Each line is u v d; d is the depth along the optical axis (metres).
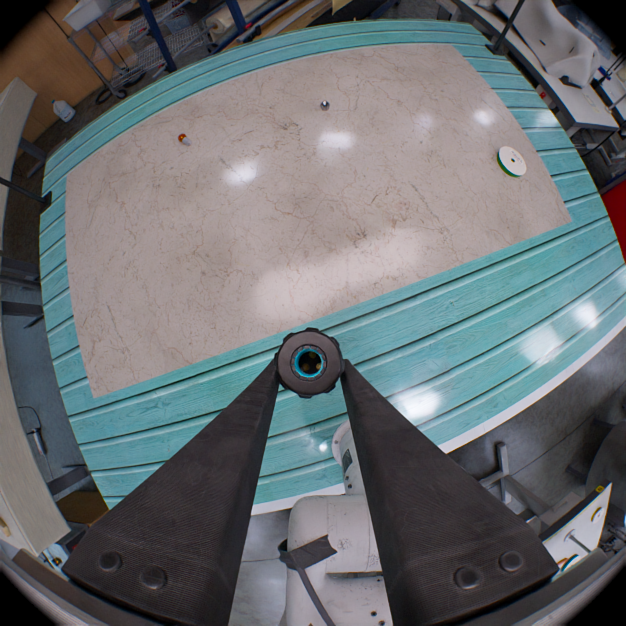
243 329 0.531
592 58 0.350
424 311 0.518
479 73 0.557
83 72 1.272
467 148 0.537
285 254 0.537
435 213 0.530
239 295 0.536
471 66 0.558
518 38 0.587
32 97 0.909
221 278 0.540
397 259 0.527
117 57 1.345
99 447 0.529
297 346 0.108
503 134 0.537
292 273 0.534
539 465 1.172
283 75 0.575
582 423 1.170
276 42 0.592
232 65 0.590
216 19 1.018
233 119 0.569
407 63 0.565
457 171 0.534
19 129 0.865
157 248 0.553
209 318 0.536
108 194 0.574
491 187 0.528
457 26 0.579
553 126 0.534
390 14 1.459
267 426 0.090
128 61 1.354
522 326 0.504
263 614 1.168
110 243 0.562
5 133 0.745
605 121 0.542
